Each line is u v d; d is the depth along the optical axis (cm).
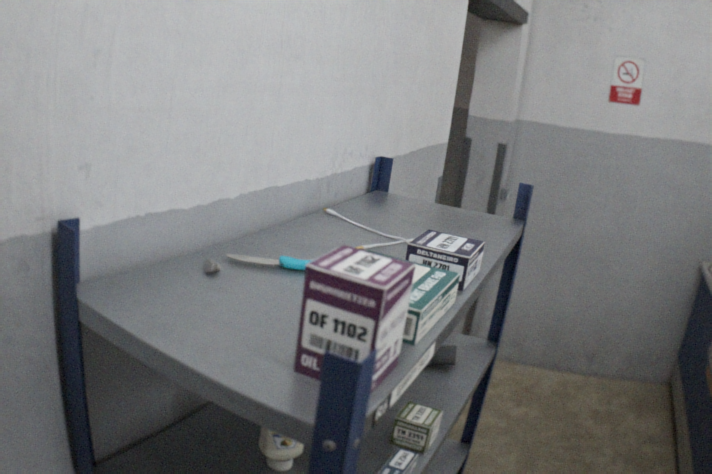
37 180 55.7
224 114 89.5
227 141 90.7
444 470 113.0
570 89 345.1
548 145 345.0
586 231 327.6
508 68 336.4
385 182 147.2
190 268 74.2
